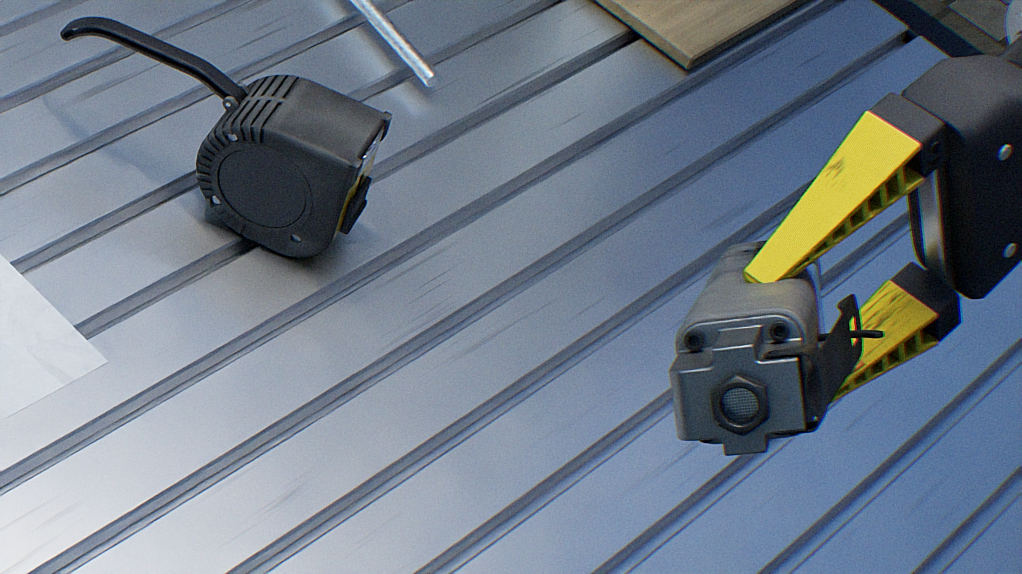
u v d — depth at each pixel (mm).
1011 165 616
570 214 1028
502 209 1024
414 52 1078
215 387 915
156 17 1100
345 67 1089
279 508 870
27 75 1053
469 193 1029
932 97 608
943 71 614
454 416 920
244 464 887
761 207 1052
